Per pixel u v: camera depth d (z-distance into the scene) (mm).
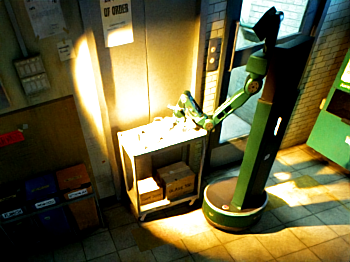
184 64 2038
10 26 1568
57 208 2278
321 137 2587
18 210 2177
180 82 2129
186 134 2073
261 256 2091
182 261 2179
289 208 2361
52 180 2237
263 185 2039
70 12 1596
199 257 2178
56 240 2567
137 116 2239
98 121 2126
